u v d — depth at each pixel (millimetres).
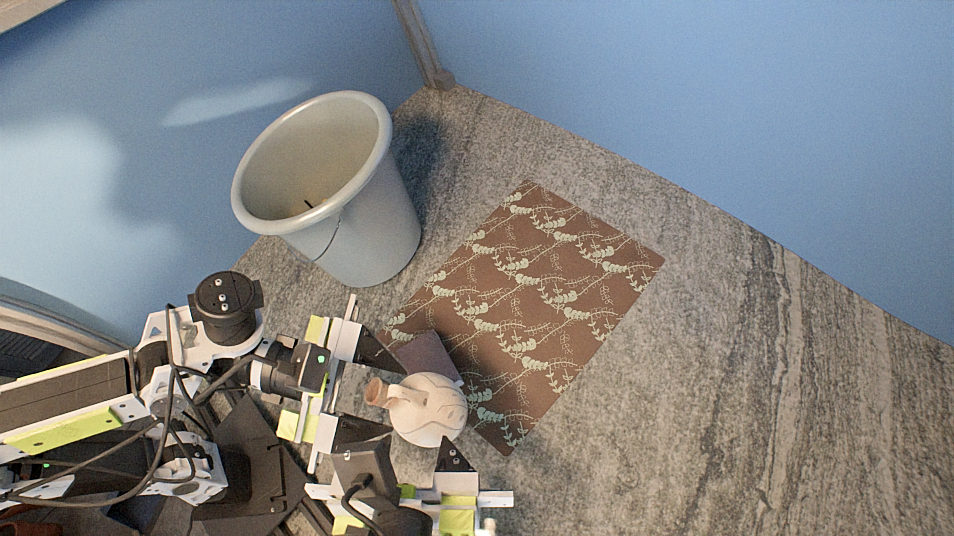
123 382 381
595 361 675
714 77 543
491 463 639
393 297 813
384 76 989
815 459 522
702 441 581
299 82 840
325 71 870
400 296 810
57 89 530
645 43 586
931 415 504
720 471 554
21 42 487
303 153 780
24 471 1842
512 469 629
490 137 946
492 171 899
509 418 664
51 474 390
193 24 617
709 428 586
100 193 644
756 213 679
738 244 704
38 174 562
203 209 829
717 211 742
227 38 675
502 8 734
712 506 535
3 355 1977
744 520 514
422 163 956
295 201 805
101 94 571
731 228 721
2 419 328
